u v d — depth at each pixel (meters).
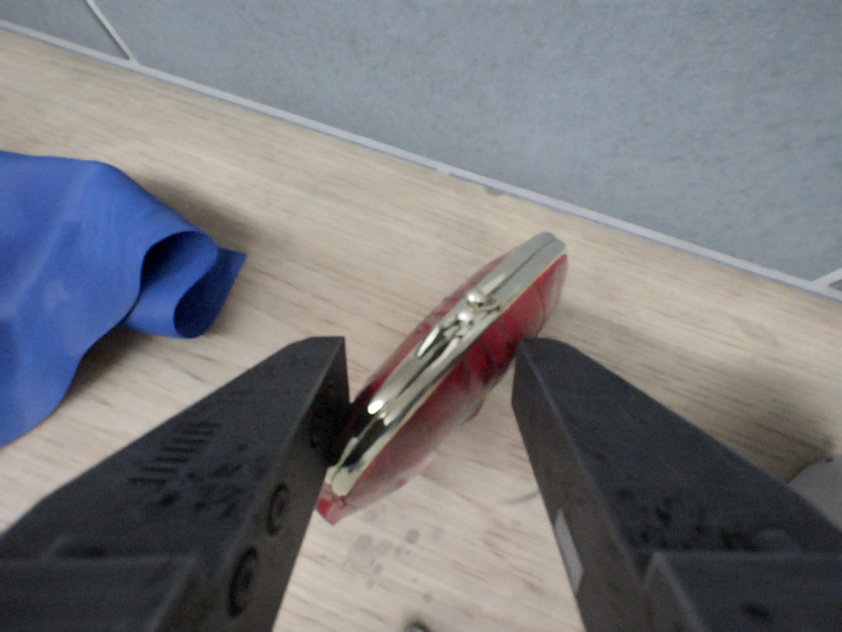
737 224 0.185
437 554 0.151
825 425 0.177
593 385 0.087
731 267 0.213
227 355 0.179
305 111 0.226
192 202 0.211
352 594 0.145
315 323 0.187
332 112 0.218
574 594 0.066
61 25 0.238
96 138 0.226
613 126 0.163
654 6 0.122
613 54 0.138
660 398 0.179
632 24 0.128
